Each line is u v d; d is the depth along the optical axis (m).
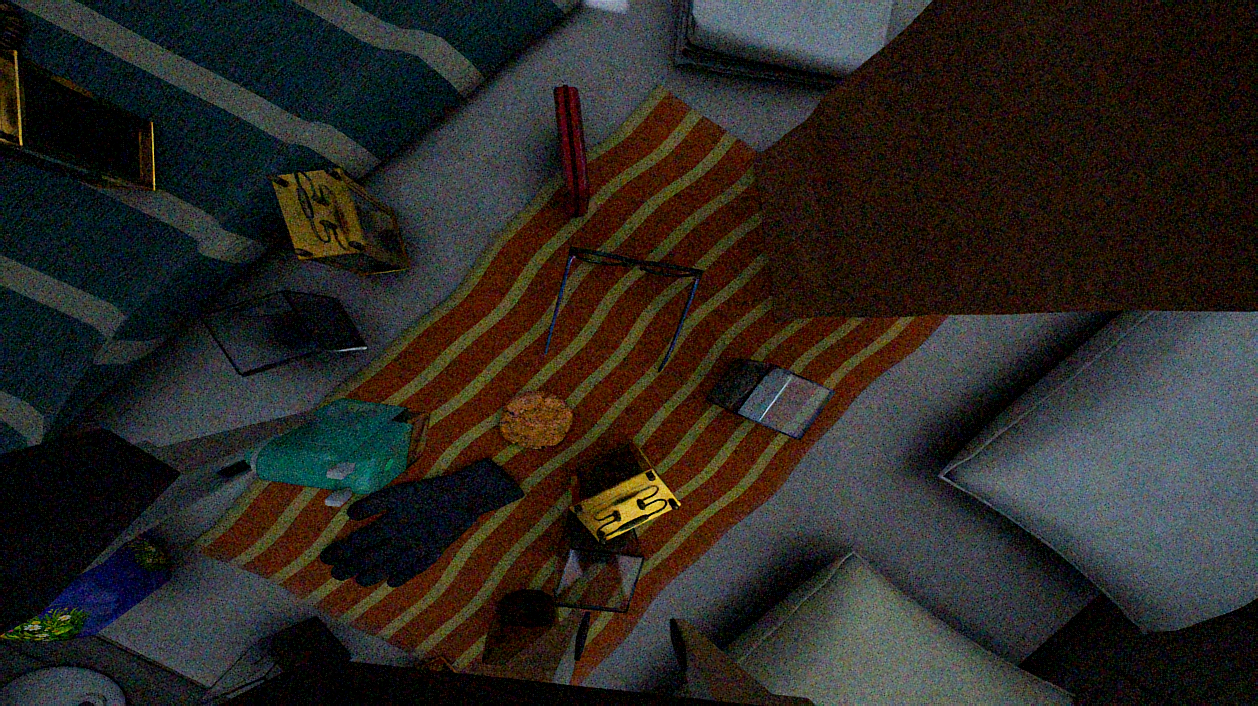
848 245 0.309
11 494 0.109
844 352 0.446
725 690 0.077
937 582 0.485
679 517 0.444
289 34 0.366
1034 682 0.427
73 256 0.365
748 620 0.465
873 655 0.361
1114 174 0.157
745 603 0.463
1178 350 0.374
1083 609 0.528
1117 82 0.153
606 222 0.410
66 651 0.927
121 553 0.349
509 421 0.404
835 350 0.445
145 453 0.140
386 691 0.063
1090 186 0.164
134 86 0.359
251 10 0.362
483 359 0.410
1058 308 0.185
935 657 0.371
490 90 0.391
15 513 0.107
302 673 0.067
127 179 0.341
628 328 0.421
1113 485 0.362
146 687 0.951
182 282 0.329
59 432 0.344
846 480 0.462
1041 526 0.401
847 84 0.281
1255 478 0.351
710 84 0.411
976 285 0.217
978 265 0.212
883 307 0.286
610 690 0.067
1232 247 0.134
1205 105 0.135
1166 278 0.150
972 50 0.196
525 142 0.398
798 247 0.373
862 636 0.367
